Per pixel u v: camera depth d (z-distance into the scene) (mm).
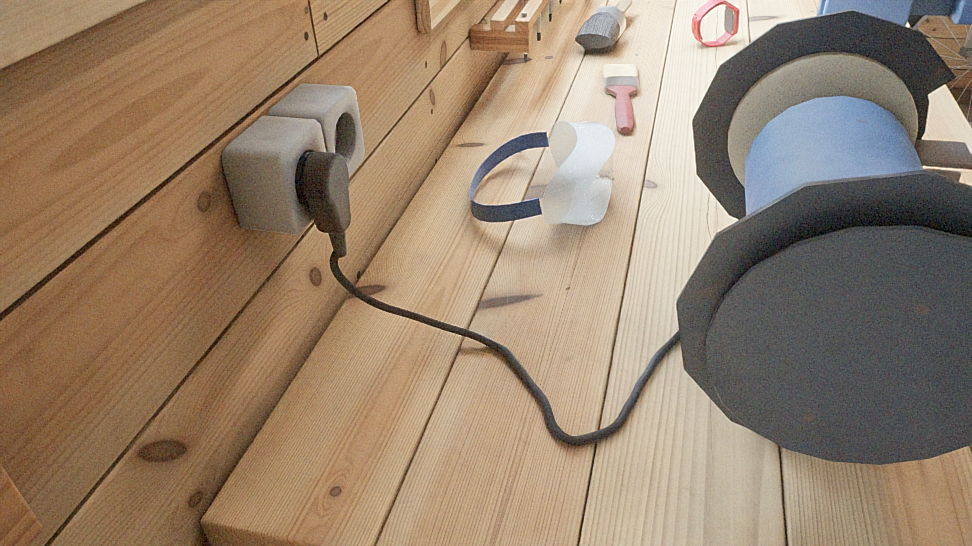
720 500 495
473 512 496
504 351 616
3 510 328
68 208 368
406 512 498
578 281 699
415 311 674
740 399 455
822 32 589
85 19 347
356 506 504
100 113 381
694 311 452
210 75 466
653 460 524
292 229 504
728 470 514
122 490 432
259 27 512
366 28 683
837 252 379
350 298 694
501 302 679
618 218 787
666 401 570
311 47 587
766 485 503
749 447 530
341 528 491
